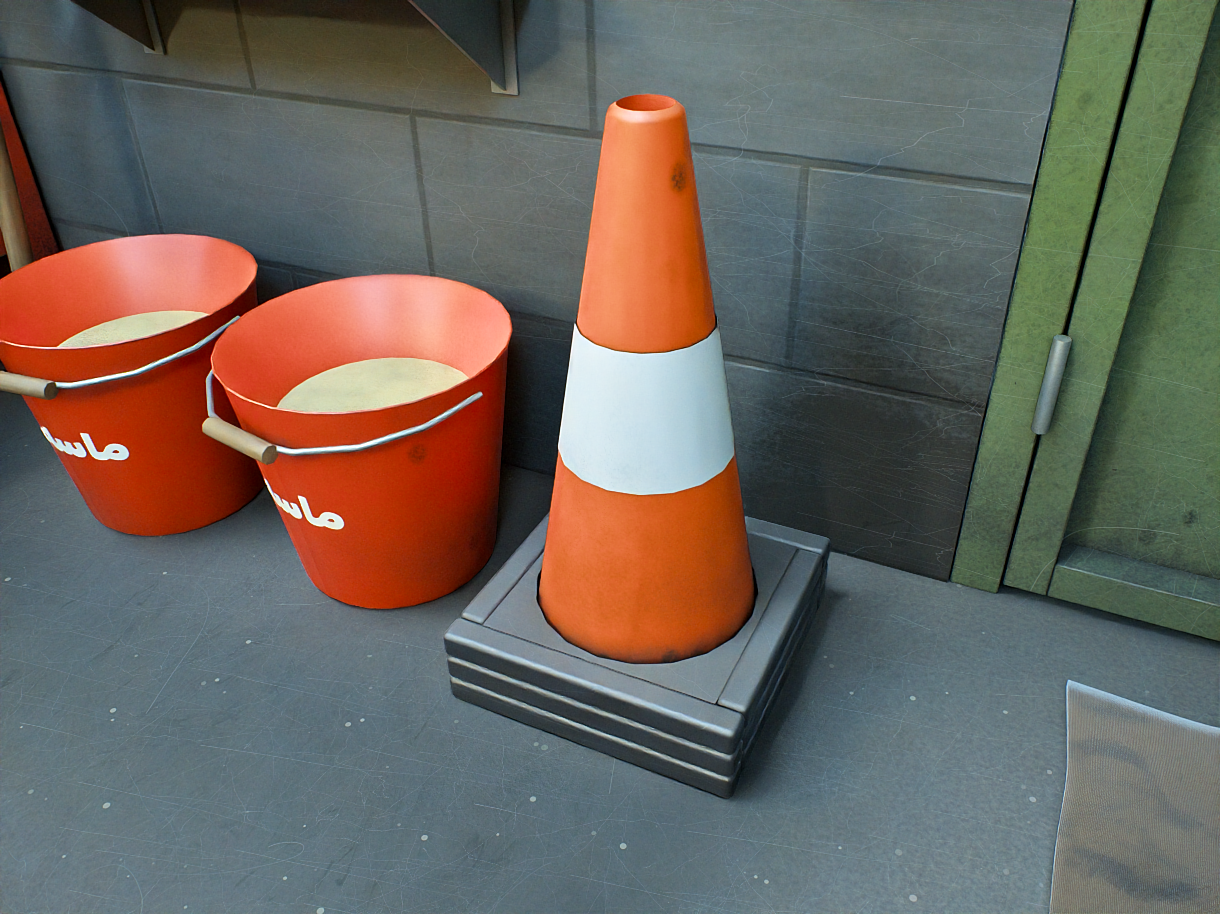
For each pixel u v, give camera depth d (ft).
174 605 3.363
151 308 3.858
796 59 2.712
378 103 3.373
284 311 3.358
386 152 3.462
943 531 3.272
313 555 3.227
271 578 3.463
